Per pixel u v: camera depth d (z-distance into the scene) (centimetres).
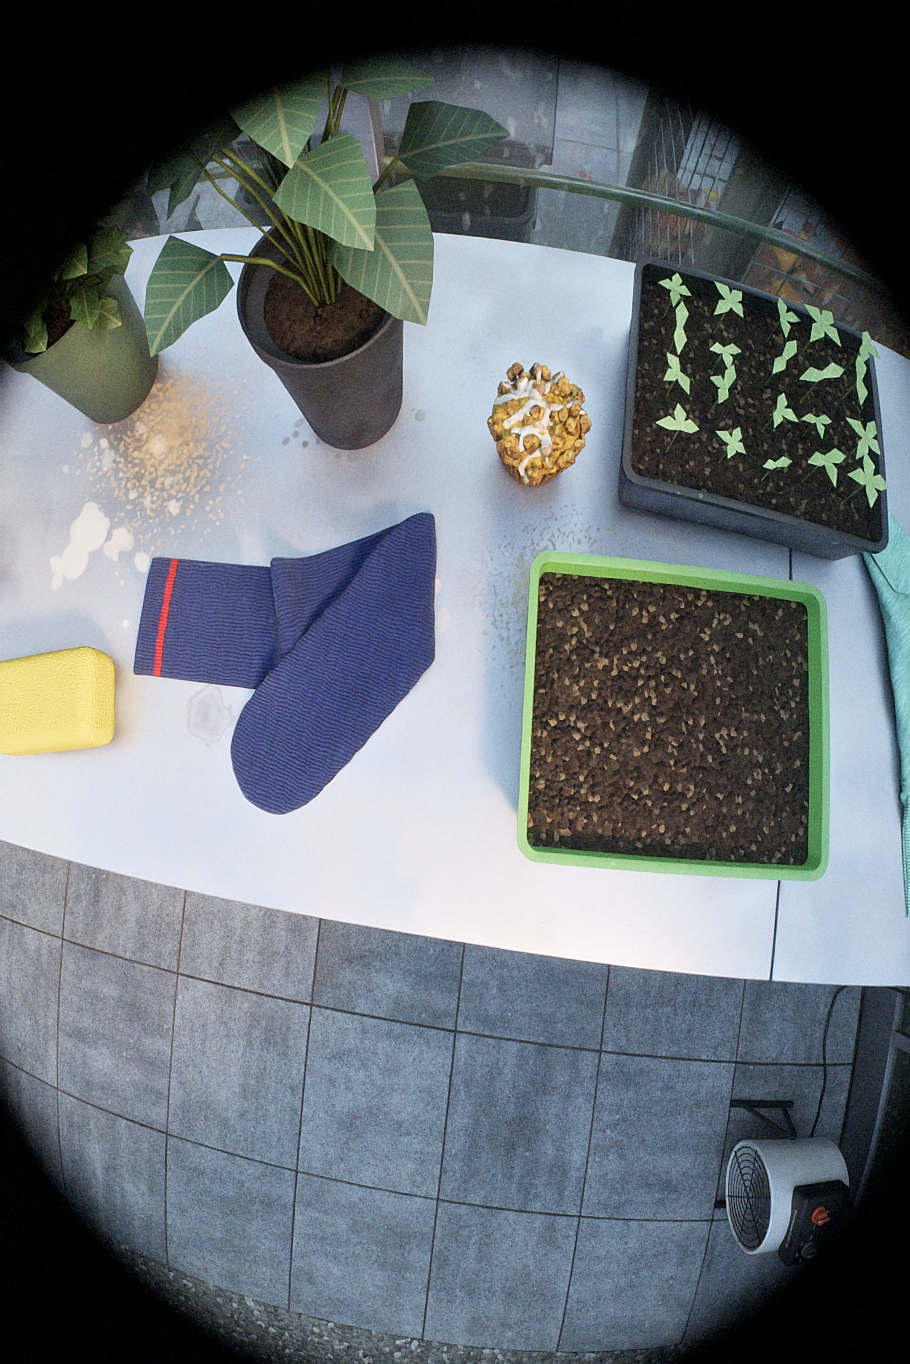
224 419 40.6
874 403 35.5
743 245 48.9
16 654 38.9
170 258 22.5
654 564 34.1
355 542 39.1
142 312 41.9
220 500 39.9
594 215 137.0
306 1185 112.6
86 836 37.4
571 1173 112.9
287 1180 112.7
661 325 37.3
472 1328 108.8
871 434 33.1
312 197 19.8
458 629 38.9
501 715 38.2
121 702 38.4
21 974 117.0
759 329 37.2
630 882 37.1
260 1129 113.8
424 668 37.5
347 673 38.0
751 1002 116.3
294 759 37.5
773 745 34.2
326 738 37.5
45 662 34.7
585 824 33.7
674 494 34.8
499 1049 115.8
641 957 36.5
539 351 41.1
